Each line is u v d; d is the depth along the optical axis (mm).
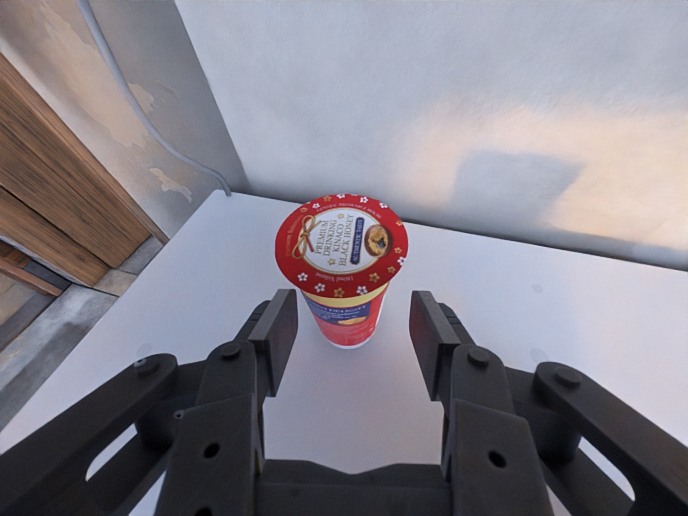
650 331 210
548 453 63
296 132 284
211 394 58
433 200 303
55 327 1154
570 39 172
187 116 308
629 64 173
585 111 199
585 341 208
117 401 56
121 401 56
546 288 237
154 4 225
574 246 297
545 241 303
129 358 215
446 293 238
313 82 238
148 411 62
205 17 222
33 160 955
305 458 171
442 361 78
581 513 55
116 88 305
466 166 259
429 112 230
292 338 108
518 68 190
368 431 178
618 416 53
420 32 190
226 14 216
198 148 344
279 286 250
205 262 271
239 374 64
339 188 329
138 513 159
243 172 355
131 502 57
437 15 181
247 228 297
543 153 230
